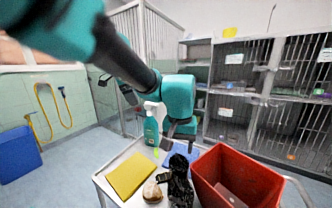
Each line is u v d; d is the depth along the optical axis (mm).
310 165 1156
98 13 105
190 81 245
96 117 2352
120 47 133
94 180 449
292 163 1239
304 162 1175
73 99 1954
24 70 1432
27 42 77
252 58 1704
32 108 1552
